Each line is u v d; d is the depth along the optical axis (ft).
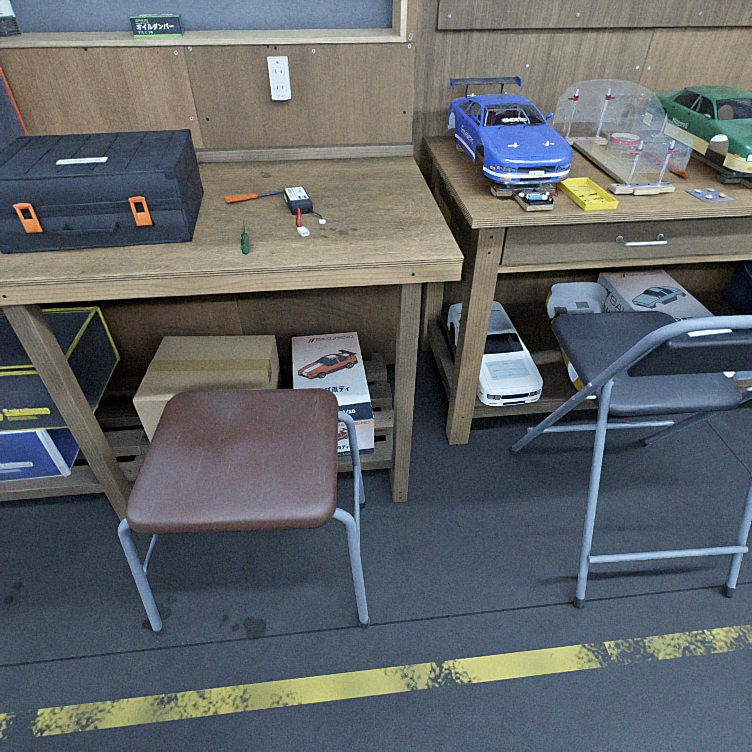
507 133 3.846
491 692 3.563
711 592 4.111
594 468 3.599
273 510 2.968
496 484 4.917
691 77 4.991
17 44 3.849
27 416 4.055
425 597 4.074
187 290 3.094
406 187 4.032
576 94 4.568
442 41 4.567
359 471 4.305
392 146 4.533
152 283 3.039
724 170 4.236
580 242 3.922
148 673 3.649
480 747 3.321
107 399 5.485
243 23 4.309
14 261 3.100
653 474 5.014
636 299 5.556
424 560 4.316
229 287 3.112
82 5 4.117
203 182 4.103
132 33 4.170
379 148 4.532
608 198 3.799
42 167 3.023
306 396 3.692
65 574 4.213
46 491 4.494
